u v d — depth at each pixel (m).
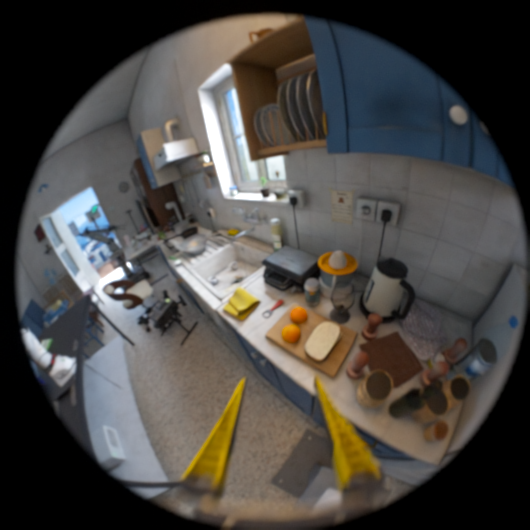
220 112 1.010
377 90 0.200
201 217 1.961
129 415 0.899
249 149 0.600
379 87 0.193
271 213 1.081
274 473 0.744
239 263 1.459
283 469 0.754
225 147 1.192
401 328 0.571
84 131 1.678
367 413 0.385
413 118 0.192
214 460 0.079
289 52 0.354
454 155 0.173
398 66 0.137
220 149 1.171
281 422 1.030
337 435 0.098
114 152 2.523
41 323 1.561
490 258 0.346
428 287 0.599
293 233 1.042
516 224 0.215
